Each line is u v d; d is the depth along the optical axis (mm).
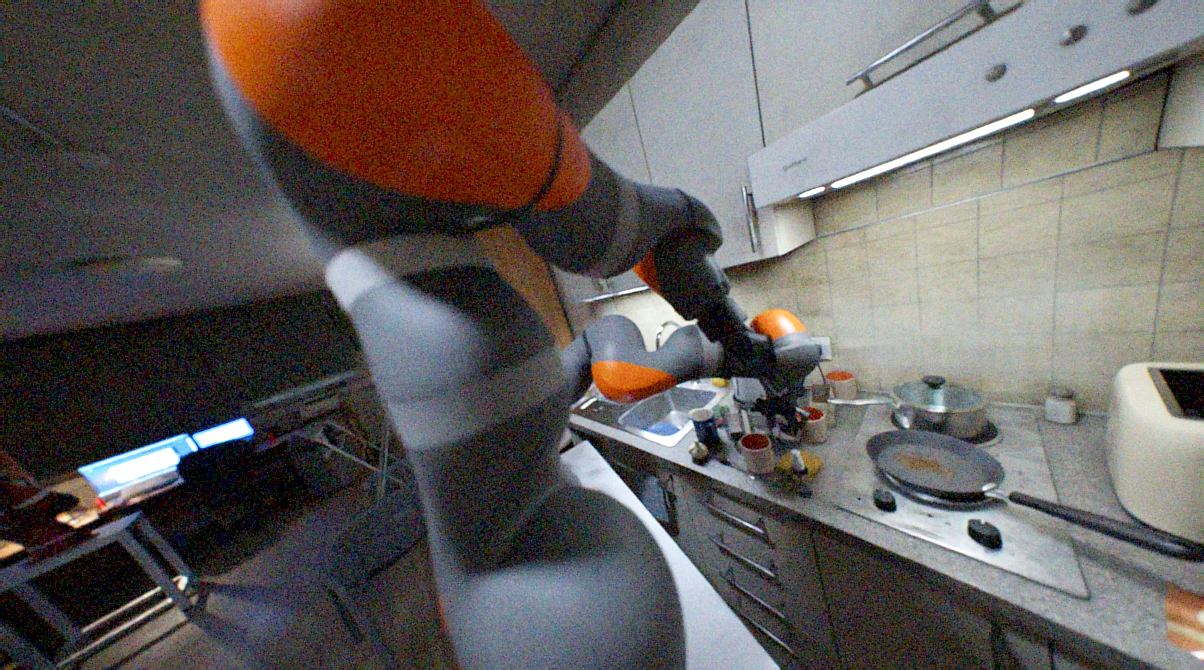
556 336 2255
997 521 569
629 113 951
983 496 609
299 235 2388
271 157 178
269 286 3546
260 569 2688
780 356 634
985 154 704
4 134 1127
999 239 731
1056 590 477
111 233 1797
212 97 1120
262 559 2821
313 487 3677
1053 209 674
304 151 165
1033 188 680
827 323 1037
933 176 763
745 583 976
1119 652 422
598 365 632
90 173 1349
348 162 167
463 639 243
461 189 193
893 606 643
